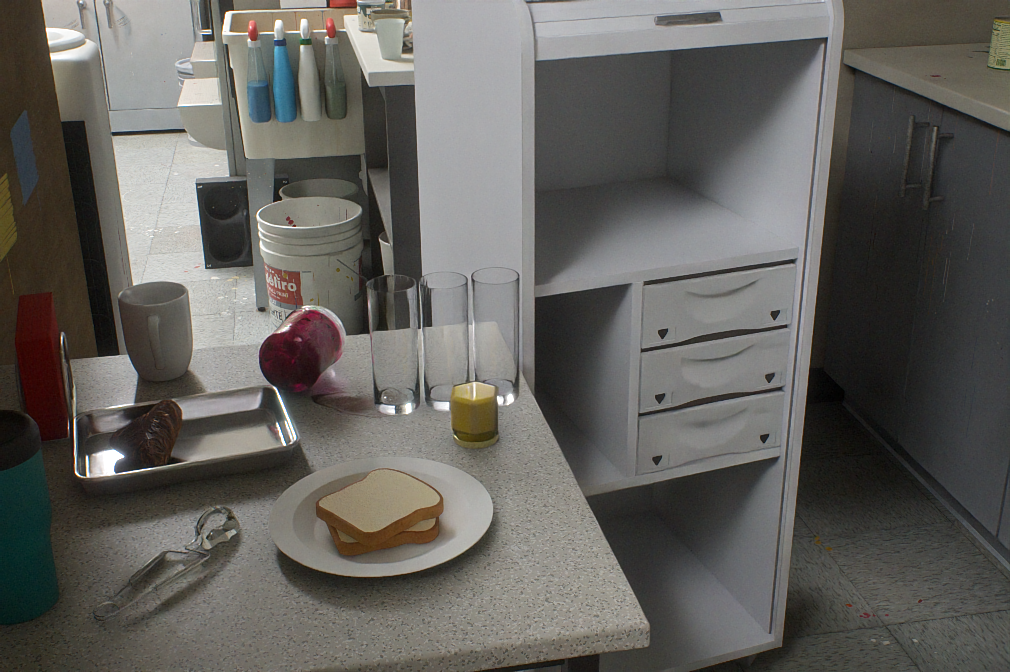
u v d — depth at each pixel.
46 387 1.327
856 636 2.202
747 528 2.089
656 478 1.875
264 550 1.151
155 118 5.744
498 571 1.115
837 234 2.903
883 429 2.866
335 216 3.554
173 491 1.254
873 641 2.187
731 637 2.070
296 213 3.546
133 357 1.483
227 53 3.836
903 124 2.530
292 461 1.310
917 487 2.689
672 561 2.282
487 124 1.663
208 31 3.925
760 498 2.032
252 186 3.534
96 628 1.042
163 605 1.072
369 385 1.485
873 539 2.496
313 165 4.032
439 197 1.930
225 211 4.024
